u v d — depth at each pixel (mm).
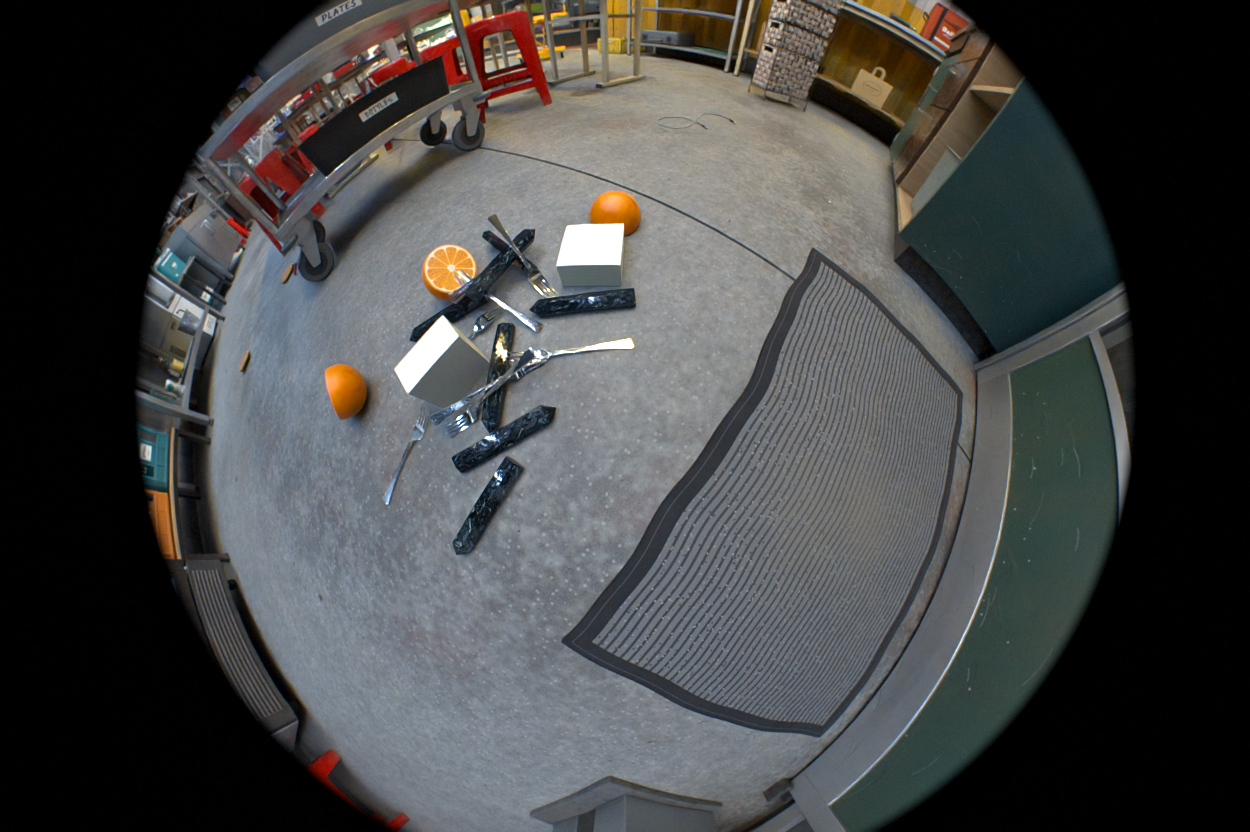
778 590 288
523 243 398
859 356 397
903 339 413
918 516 308
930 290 464
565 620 280
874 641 241
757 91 978
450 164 595
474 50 406
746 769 167
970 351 437
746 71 1254
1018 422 230
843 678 223
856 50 578
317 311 424
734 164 577
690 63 1225
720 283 435
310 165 841
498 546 307
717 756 188
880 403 372
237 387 343
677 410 369
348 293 436
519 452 346
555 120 672
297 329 409
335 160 284
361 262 467
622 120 661
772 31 511
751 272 447
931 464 337
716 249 460
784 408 365
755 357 395
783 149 651
